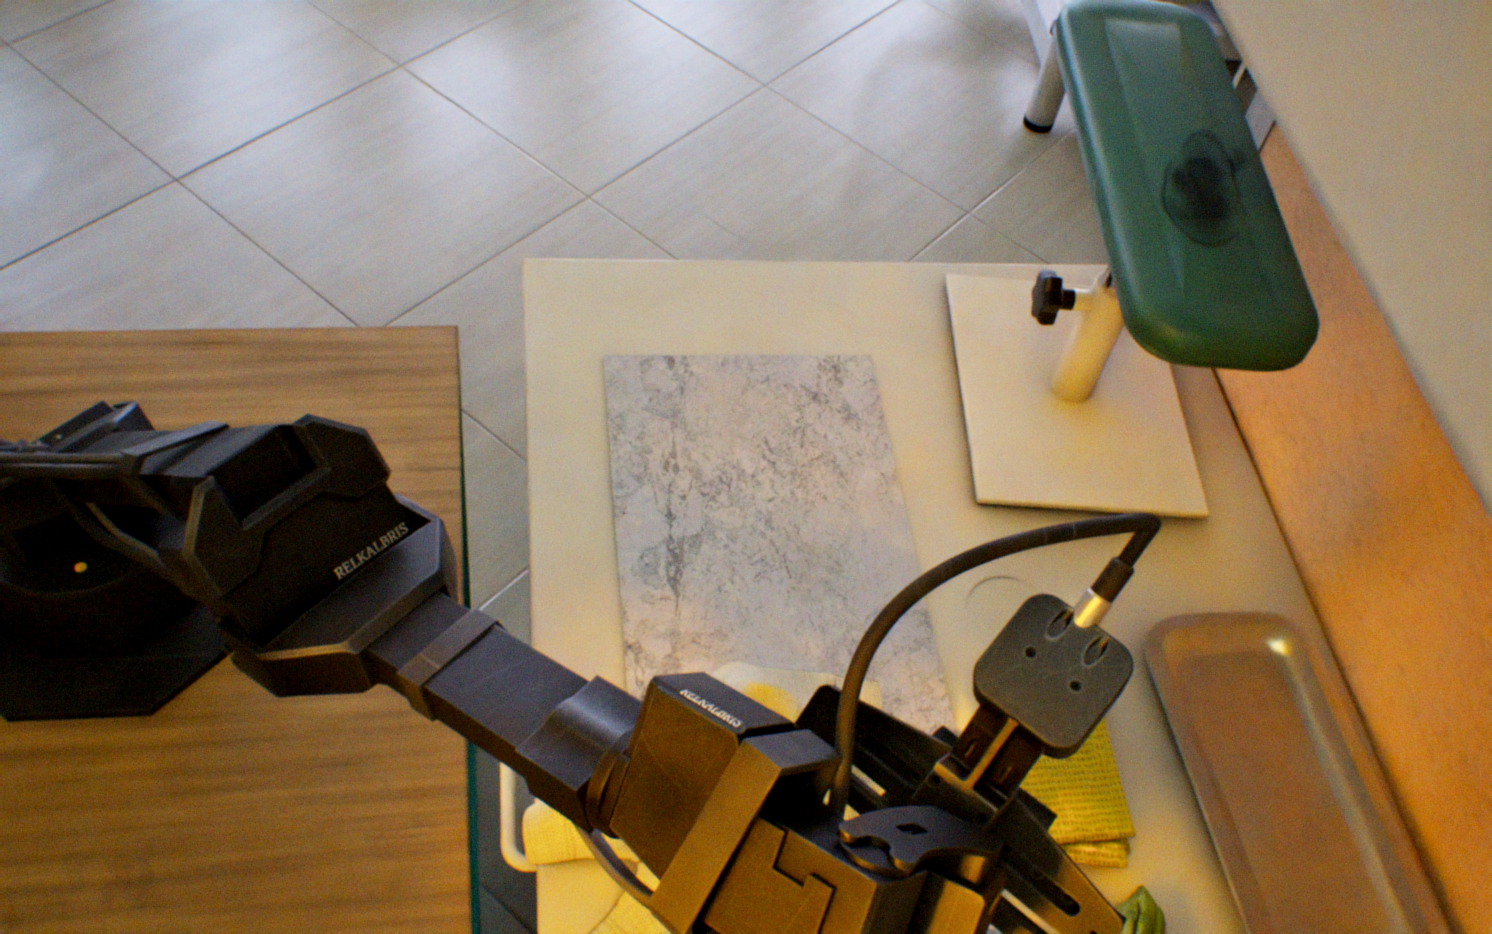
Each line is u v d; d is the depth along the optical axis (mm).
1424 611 768
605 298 953
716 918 479
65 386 1042
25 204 2127
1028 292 993
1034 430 912
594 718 535
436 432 1059
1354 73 579
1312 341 706
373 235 2178
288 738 892
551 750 527
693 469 867
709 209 2312
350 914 828
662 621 796
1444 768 753
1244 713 807
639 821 501
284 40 2448
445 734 907
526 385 898
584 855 702
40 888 815
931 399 933
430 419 1066
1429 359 534
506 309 2116
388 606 596
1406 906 737
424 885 844
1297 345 700
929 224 2357
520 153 2340
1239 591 865
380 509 640
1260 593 866
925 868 474
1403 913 737
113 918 810
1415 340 543
